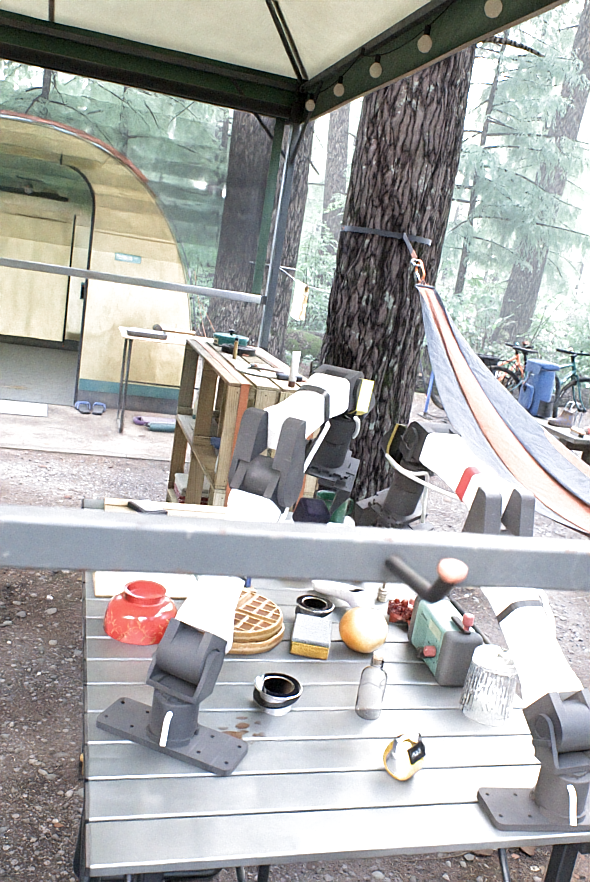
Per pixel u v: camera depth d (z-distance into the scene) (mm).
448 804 1010
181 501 3166
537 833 976
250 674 1238
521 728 1209
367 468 3856
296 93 3235
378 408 3801
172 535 412
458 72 3534
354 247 3682
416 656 1388
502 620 1103
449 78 3519
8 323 8653
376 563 448
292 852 879
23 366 7503
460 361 2998
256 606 1397
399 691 1260
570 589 490
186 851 855
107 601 1406
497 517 1131
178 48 3103
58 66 2921
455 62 3508
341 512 1981
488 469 1206
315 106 3133
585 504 2346
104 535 402
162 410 6435
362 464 3841
